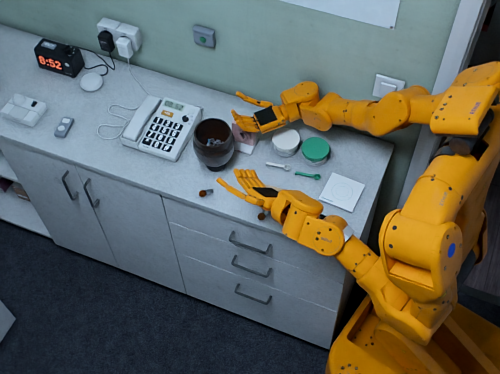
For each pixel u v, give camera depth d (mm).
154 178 2024
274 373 2566
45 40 2258
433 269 1252
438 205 1275
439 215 1268
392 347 2073
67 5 2195
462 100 1282
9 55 2339
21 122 2153
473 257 1711
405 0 1642
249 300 2445
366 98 1975
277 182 2008
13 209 2894
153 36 2143
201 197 1981
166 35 2113
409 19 1683
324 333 2409
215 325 2682
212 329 2673
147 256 2501
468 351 2111
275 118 1953
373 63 1851
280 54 1972
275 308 2406
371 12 1708
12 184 2851
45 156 2151
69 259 2869
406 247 1278
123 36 2165
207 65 2150
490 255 2844
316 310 2272
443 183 1287
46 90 2241
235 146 2080
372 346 2396
